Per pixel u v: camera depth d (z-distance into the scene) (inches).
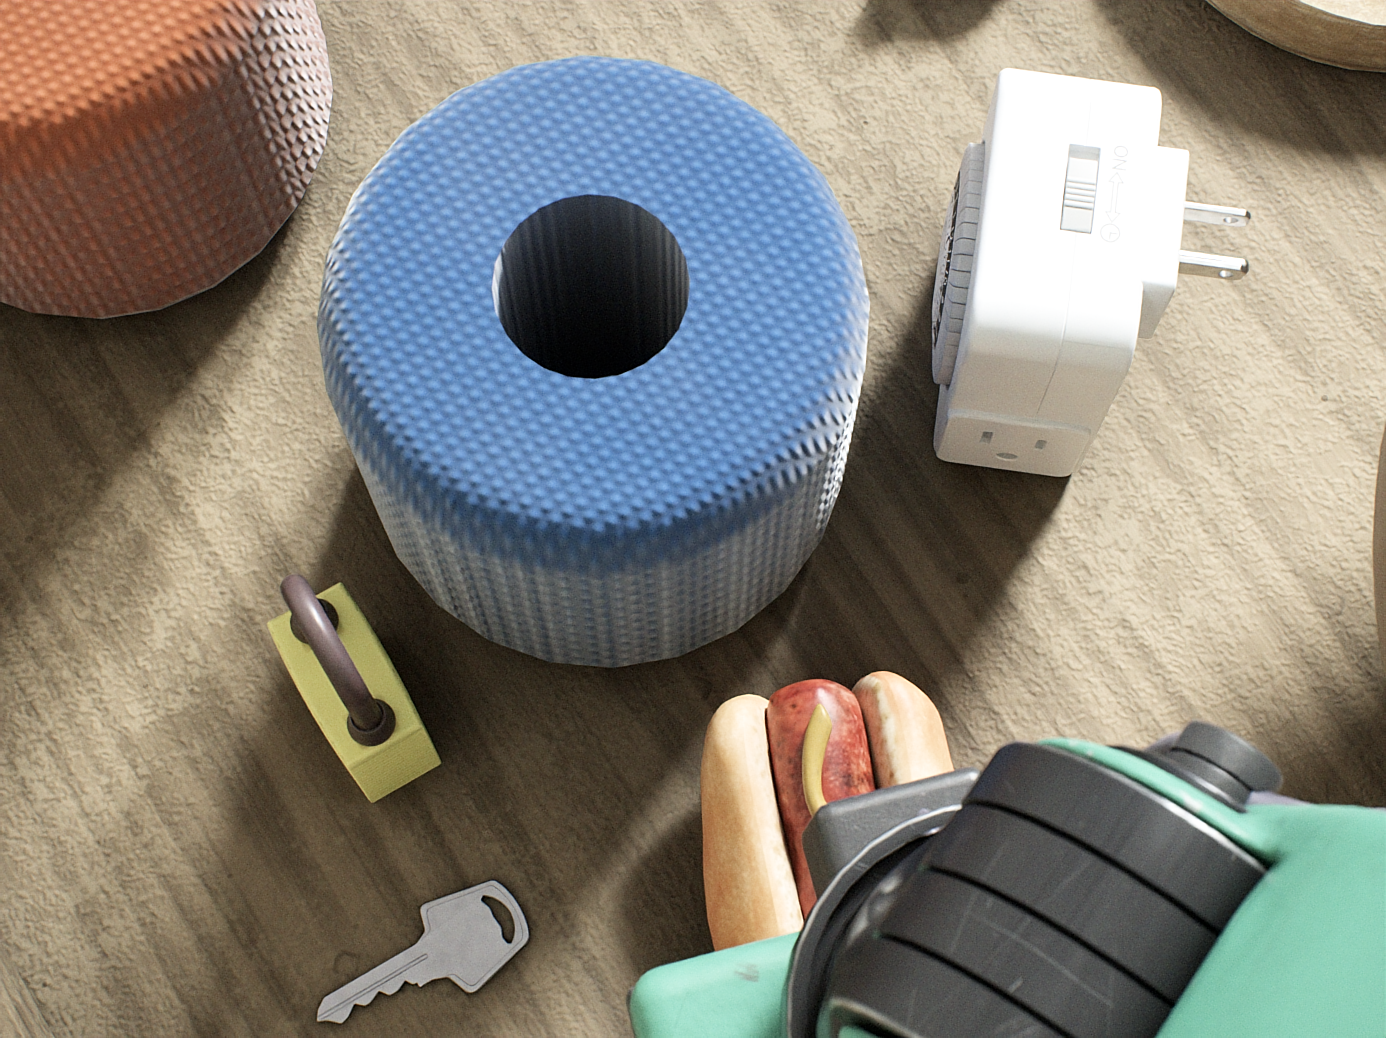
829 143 25.55
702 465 20.00
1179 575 24.38
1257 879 12.78
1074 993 12.56
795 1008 16.16
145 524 24.38
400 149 20.75
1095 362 21.51
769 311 20.36
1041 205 21.61
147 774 23.73
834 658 24.12
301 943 23.32
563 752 23.84
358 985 23.16
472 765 23.79
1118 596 24.32
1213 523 24.53
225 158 22.59
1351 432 24.80
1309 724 24.01
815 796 21.79
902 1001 12.84
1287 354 25.01
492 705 23.95
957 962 12.80
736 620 23.20
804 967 16.23
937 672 24.09
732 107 20.87
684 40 25.83
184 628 24.11
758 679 24.05
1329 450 24.74
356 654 22.24
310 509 24.44
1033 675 24.10
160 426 24.65
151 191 22.18
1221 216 21.98
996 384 22.30
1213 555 24.44
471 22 25.86
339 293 20.44
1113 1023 12.53
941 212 25.36
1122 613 24.27
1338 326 25.09
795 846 22.09
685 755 23.84
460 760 23.80
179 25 20.99
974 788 13.75
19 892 23.41
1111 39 25.90
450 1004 23.19
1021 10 25.98
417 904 23.43
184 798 23.67
